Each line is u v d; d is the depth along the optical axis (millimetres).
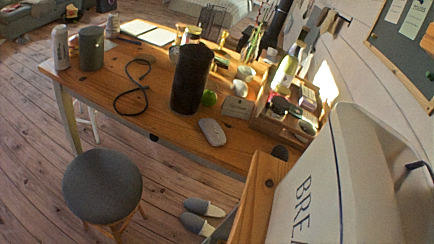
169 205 1187
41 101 1412
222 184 1401
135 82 697
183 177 1358
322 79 1152
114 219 604
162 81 761
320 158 235
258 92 890
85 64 666
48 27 2387
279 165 406
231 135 654
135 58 821
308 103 870
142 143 1460
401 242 95
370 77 607
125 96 650
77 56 733
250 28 2117
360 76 687
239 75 907
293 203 254
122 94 645
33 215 821
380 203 123
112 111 613
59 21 2605
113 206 626
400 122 390
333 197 170
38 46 1968
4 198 784
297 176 284
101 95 621
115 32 908
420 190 147
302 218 210
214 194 1328
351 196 140
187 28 886
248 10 4745
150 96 683
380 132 206
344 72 856
